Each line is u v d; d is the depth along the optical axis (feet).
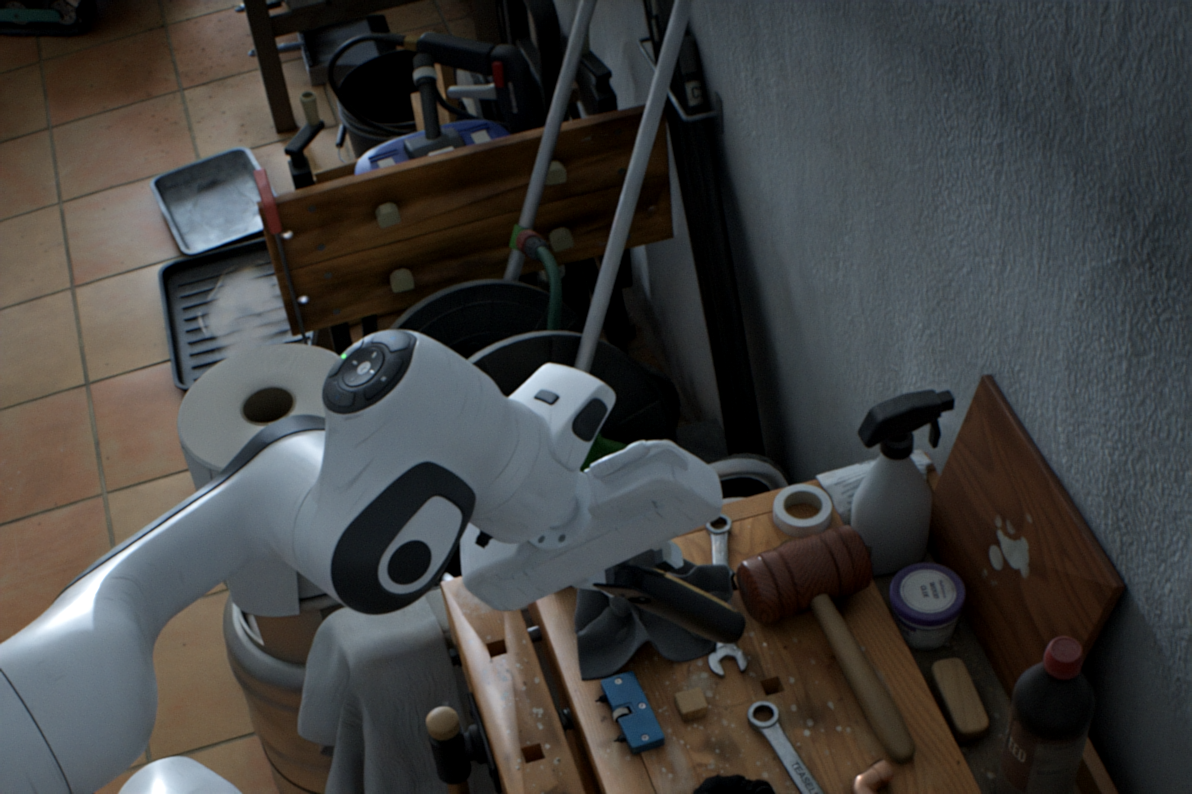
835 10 6.066
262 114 12.810
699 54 7.951
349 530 3.694
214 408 7.005
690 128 8.095
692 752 5.722
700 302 9.484
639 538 4.178
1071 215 4.759
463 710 6.917
